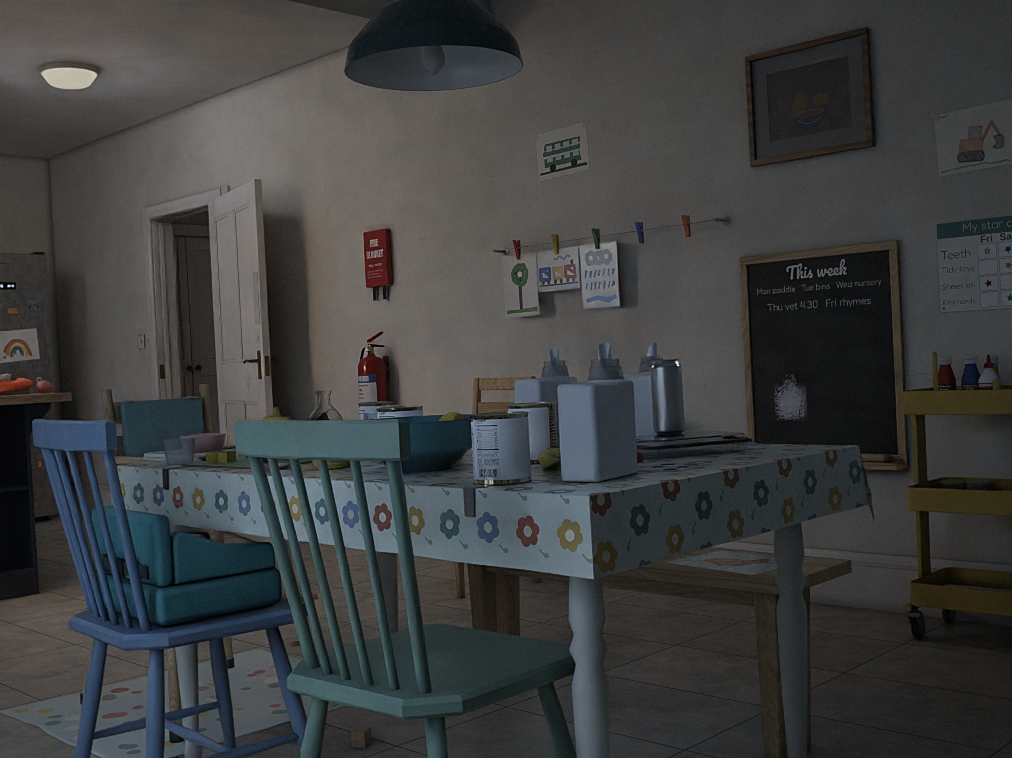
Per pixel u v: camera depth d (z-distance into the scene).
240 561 2.408
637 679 3.378
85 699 2.501
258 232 6.157
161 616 2.292
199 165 7.124
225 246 6.659
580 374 5.030
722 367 4.515
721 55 4.449
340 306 6.193
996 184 3.735
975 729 2.778
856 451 2.345
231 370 6.654
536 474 2.095
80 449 2.240
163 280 7.605
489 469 1.941
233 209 6.477
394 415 2.457
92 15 5.259
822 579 2.599
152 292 7.572
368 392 5.809
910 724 2.844
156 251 7.586
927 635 3.692
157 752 2.251
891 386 4.013
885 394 4.030
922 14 3.880
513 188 5.259
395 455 1.667
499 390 5.382
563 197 5.051
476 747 2.852
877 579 4.072
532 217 5.185
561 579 3.054
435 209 5.632
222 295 6.755
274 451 1.821
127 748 2.953
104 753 2.917
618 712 3.075
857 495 2.330
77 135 7.846
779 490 2.120
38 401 5.185
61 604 4.916
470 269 5.480
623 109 4.796
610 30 4.824
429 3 2.418
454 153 5.520
